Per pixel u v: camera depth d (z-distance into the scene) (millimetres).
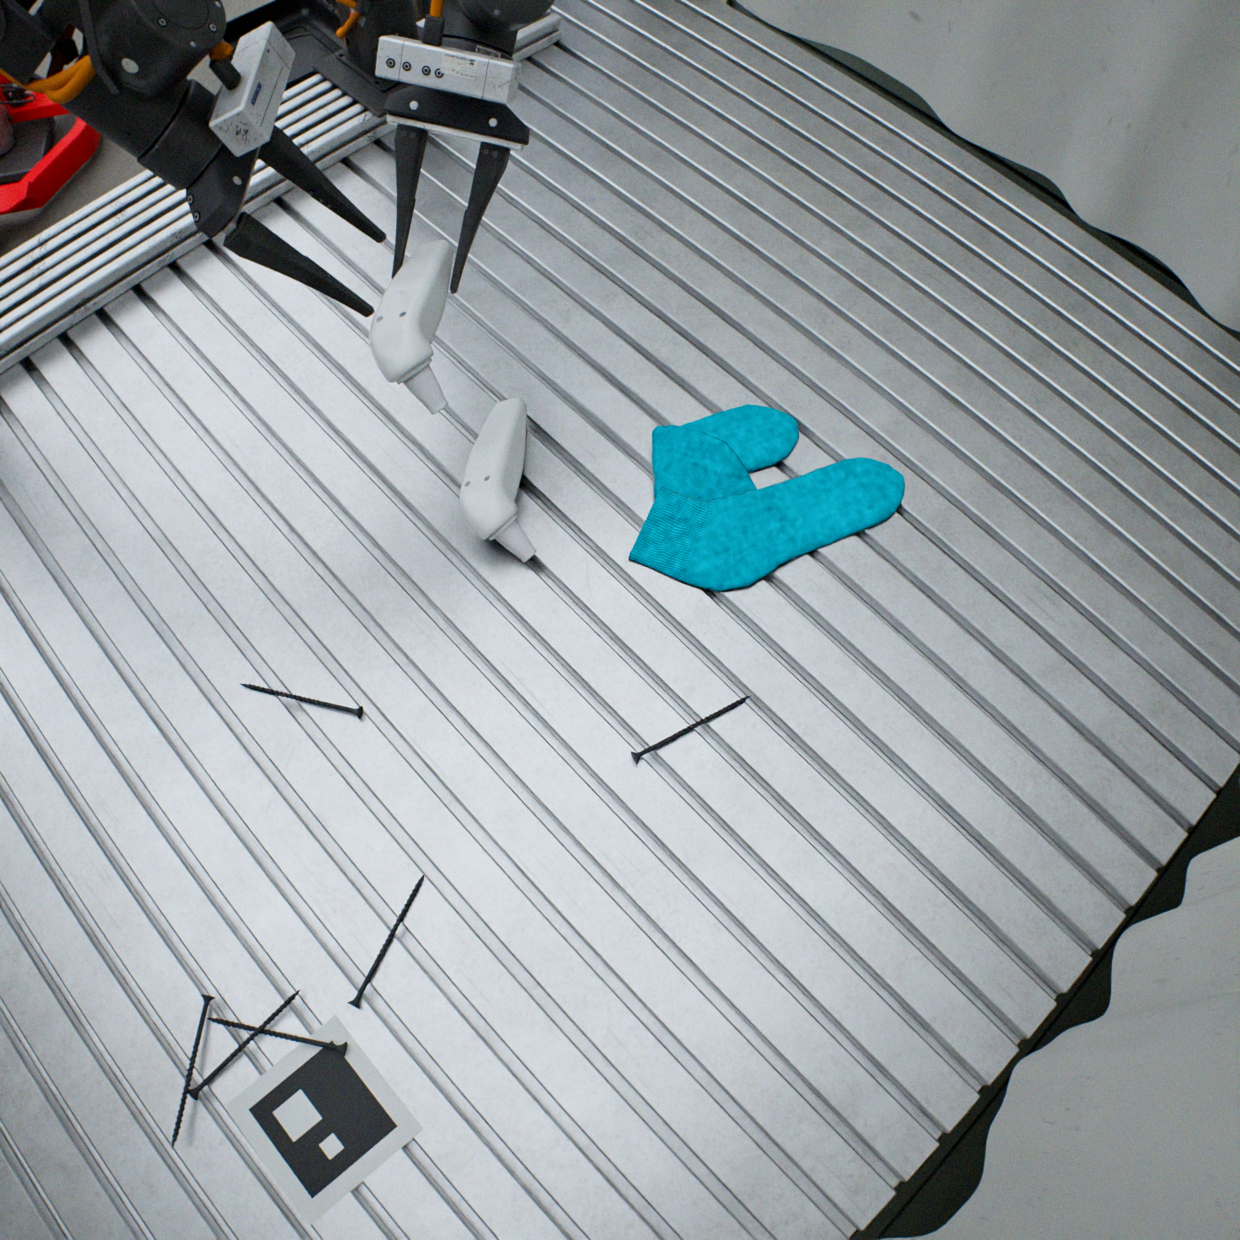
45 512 787
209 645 737
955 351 868
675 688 727
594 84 1022
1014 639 746
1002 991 636
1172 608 760
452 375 847
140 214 903
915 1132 599
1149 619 755
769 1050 632
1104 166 890
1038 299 905
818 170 966
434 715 716
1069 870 671
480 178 665
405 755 716
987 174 972
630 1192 594
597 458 811
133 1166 582
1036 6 843
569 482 801
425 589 759
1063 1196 476
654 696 724
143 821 679
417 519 799
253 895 659
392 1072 612
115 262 868
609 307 881
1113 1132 457
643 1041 623
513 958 656
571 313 878
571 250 912
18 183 1953
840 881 668
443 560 770
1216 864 634
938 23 944
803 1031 626
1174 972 562
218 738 706
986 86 933
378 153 972
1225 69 761
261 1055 625
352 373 848
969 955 647
